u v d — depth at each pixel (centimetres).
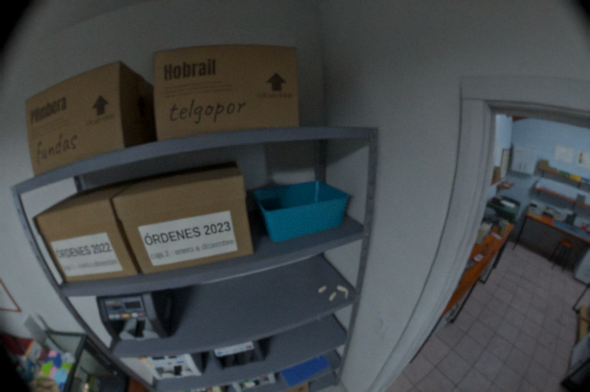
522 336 97.3
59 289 26.0
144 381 48.8
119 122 30.8
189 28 52.6
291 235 62.3
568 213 133.1
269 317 69.5
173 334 56.0
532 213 207.6
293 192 82.6
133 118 37.4
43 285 41.7
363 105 62.3
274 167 85.9
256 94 42.6
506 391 57.8
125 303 47.0
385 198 61.3
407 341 53.8
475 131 29.8
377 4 41.8
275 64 41.8
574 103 9.4
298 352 84.8
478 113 28.2
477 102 27.6
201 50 33.9
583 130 102.2
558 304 98.1
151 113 50.8
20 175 29.0
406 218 54.0
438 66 33.9
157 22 45.6
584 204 114.0
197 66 34.8
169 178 50.4
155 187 41.0
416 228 50.8
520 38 14.4
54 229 26.3
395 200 57.2
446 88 34.1
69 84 20.6
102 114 28.1
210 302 75.2
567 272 129.5
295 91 46.0
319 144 90.0
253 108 43.4
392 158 55.5
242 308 73.5
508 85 20.2
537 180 206.5
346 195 67.6
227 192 46.9
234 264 50.4
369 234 66.9
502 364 84.1
